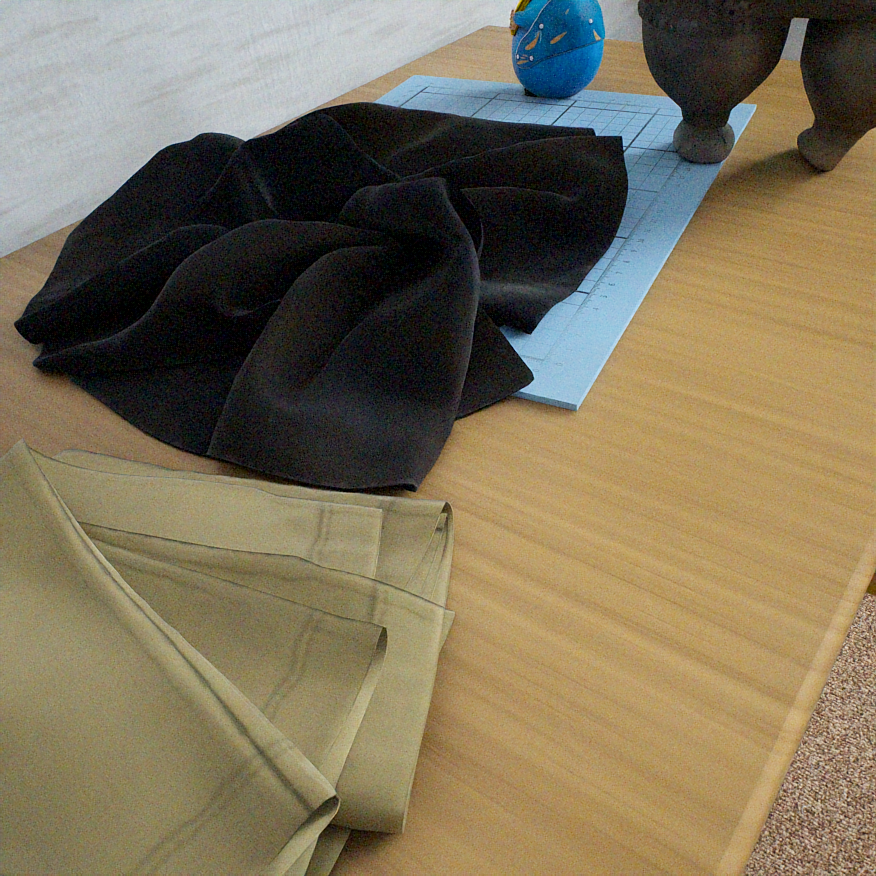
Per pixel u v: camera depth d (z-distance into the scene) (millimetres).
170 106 479
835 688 1095
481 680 211
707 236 377
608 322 324
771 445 269
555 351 312
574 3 479
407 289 331
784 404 284
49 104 423
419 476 261
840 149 412
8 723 187
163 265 336
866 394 285
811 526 242
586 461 269
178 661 194
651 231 378
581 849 178
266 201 343
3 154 412
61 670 196
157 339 305
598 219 369
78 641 203
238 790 174
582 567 236
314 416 272
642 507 252
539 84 504
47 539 227
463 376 287
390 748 187
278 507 251
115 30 437
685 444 272
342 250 320
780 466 261
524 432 282
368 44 589
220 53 494
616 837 179
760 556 235
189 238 344
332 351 307
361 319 325
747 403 286
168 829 172
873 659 1123
